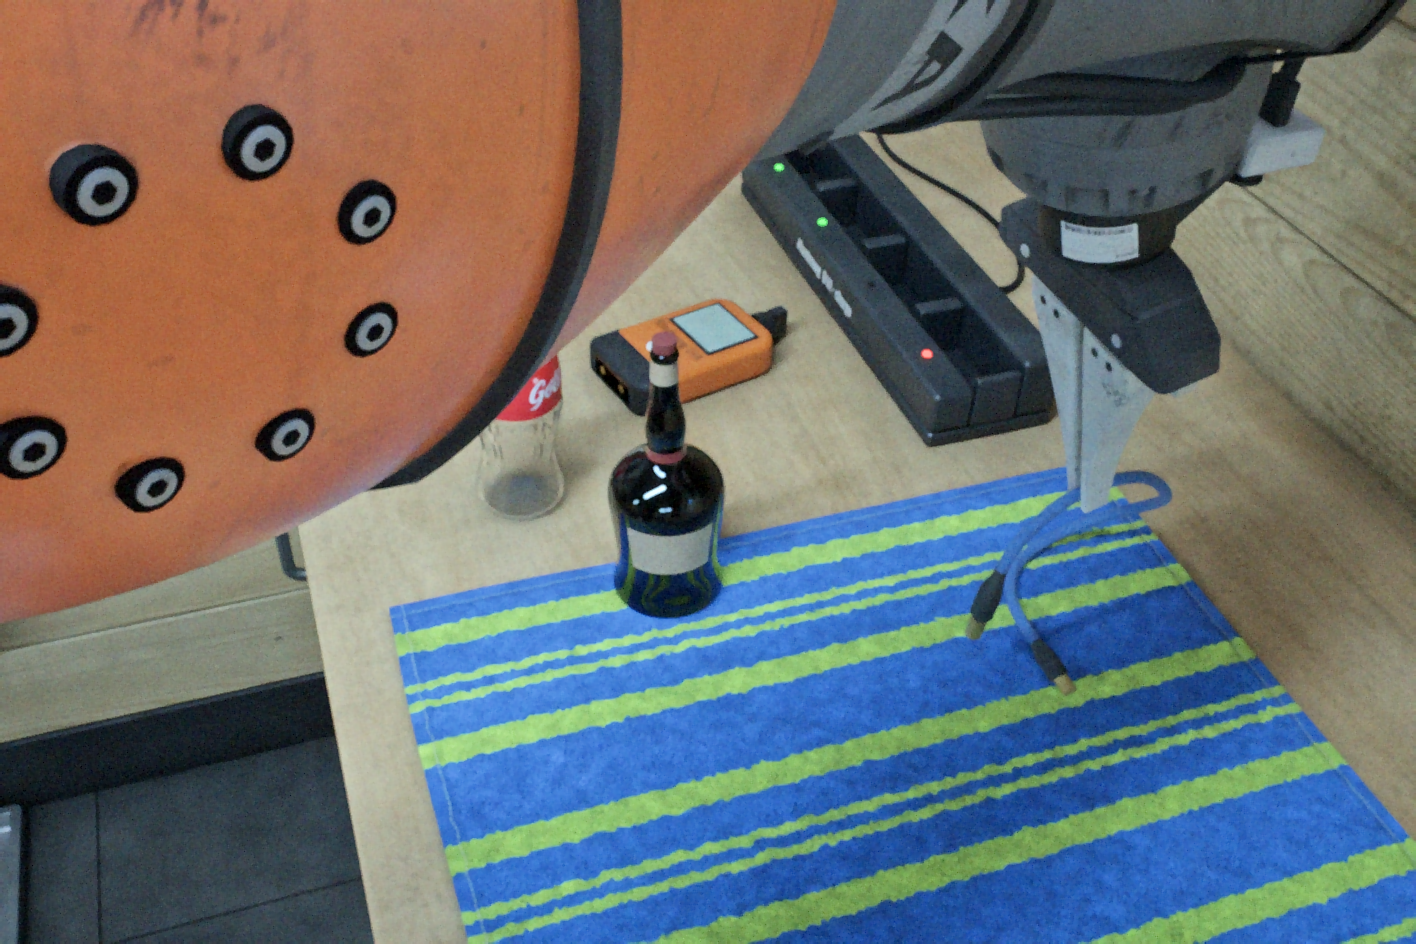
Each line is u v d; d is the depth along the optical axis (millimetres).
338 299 117
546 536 804
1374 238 835
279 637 1671
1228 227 959
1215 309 989
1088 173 474
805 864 637
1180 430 905
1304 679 742
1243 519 840
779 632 748
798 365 944
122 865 1648
